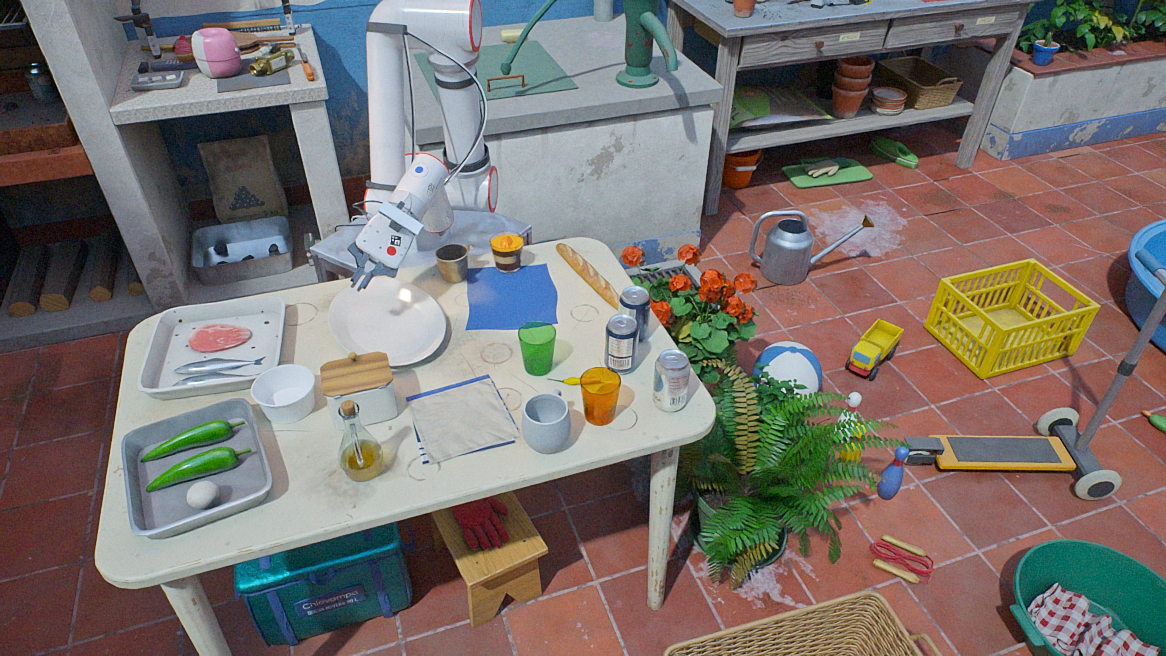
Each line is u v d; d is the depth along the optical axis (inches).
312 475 53.74
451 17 62.60
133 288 110.46
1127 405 99.29
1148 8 169.42
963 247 127.50
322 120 100.12
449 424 57.33
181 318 65.96
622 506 86.22
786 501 71.77
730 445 78.29
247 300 66.55
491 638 74.05
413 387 60.63
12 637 73.68
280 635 71.24
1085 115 151.58
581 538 82.90
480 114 71.17
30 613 75.61
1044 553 76.08
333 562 67.76
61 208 119.27
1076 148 155.98
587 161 106.51
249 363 62.20
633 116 105.28
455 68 65.52
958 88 142.14
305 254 119.92
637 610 76.43
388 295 69.36
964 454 88.88
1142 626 73.95
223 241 121.13
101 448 92.16
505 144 100.84
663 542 69.26
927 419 97.04
